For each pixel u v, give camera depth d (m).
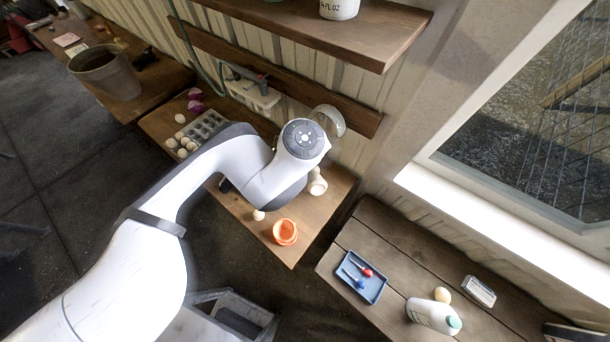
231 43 0.734
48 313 0.179
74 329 0.172
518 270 0.611
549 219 0.517
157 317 0.205
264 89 0.648
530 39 0.327
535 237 0.537
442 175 0.640
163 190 0.263
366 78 0.493
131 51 1.350
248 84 0.709
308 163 0.292
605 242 0.465
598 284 0.478
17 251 1.589
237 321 1.084
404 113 0.472
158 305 0.206
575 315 0.593
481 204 0.591
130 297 0.194
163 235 0.239
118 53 1.021
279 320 1.150
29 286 1.456
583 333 0.508
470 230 0.597
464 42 0.311
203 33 0.776
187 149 0.894
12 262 1.550
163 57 1.289
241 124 0.331
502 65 0.370
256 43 0.670
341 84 0.557
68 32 1.549
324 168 0.836
